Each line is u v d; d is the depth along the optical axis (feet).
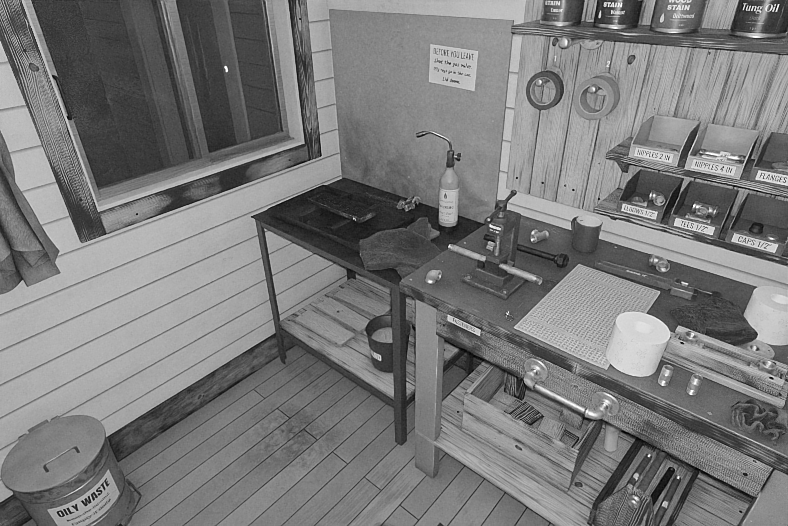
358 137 7.293
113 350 6.031
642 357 3.595
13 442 5.498
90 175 5.358
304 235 6.249
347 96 7.099
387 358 6.548
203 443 6.784
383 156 7.116
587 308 4.398
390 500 6.015
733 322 4.031
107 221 5.415
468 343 4.677
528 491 5.298
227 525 5.793
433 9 5.691
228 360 7.481
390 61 6.345
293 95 6.862
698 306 4.366
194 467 6.465
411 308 7.947
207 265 6.644
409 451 6.603
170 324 6.513
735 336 3.861
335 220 6.565
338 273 8.748
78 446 5.234
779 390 3.398
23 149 4.679
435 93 6.093
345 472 6.355
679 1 3.728
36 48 4.452
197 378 7.148
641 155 4.242
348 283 8.594
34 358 5.373
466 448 5.775
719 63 4.105
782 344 3.948
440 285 4.773
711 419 3.347
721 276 4.800
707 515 5.030
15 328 5.134
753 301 3.991
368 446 6.684
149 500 6.083
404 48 6.123
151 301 6.198
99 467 5.295
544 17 4.429
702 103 4.297
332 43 6.873
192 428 7.006
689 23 3.784
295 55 6.566
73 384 5.795
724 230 4.251
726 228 4.280
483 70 5.549
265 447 6.706
